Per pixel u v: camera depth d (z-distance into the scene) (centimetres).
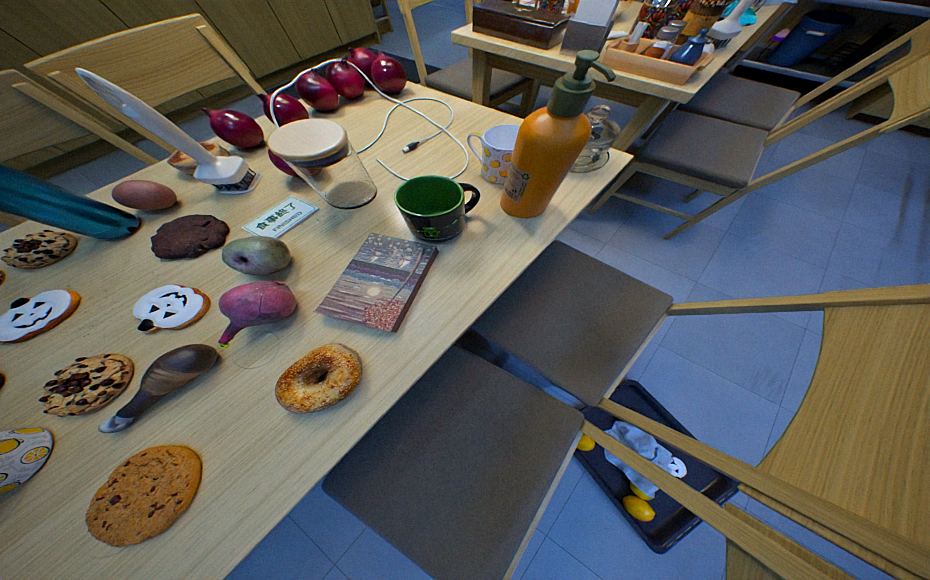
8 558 22.2
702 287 107.6
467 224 39.3
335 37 195.0
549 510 74.2
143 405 26.1
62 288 34.8
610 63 61.0
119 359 29.3
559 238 120.7
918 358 27.7
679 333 98.5
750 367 92.2
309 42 185.6
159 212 41.2
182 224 37.3
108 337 31.5
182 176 45.3
